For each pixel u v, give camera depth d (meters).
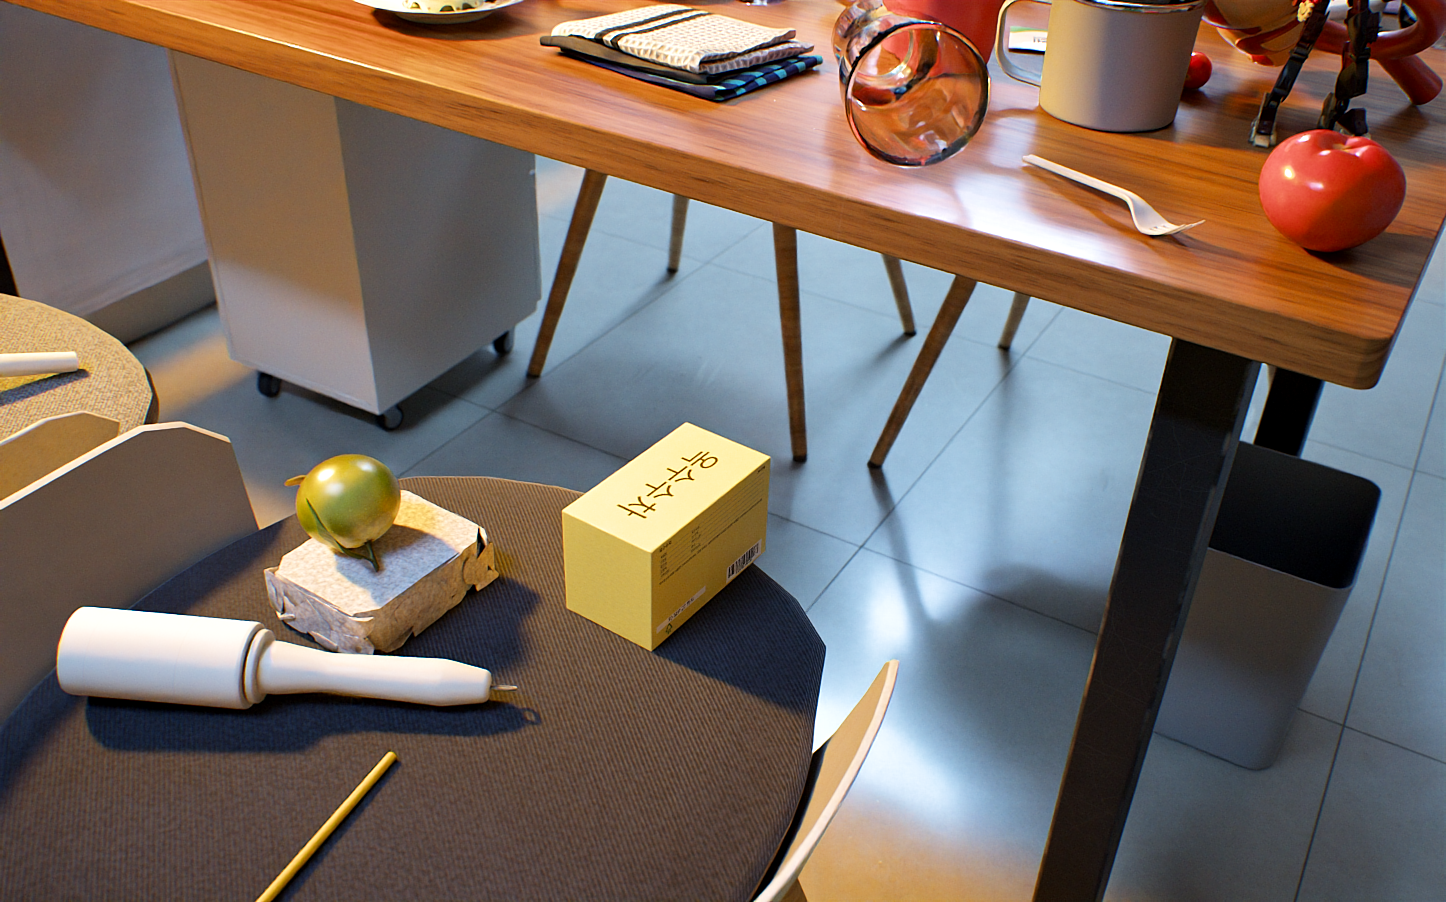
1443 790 1.410
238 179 1.720
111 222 1.910
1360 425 2.020
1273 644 1.319
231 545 0.878
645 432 1.918
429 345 1.864
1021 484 1.850
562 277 1.943
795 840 0.705
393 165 1.687
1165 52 0.879
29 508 0.783
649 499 0.808
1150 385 2.093
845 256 2.435
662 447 0.856
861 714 0.724
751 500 0.850
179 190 1.996
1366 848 1.340
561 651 0.806
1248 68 1.047
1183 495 0.858
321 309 1.766
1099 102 0.899
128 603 0.839
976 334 2.208
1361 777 1.420
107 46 1.818
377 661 0.750
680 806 0.710
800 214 0.825
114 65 1.837
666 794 0.717
